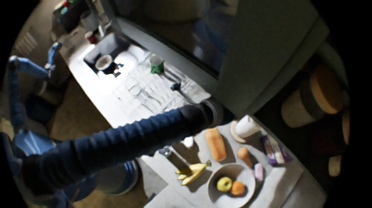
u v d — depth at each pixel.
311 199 0.298
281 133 0.290
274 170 0.733
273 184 0.626
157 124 0.334
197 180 0.784
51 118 1.989
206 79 0.307
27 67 0.670
